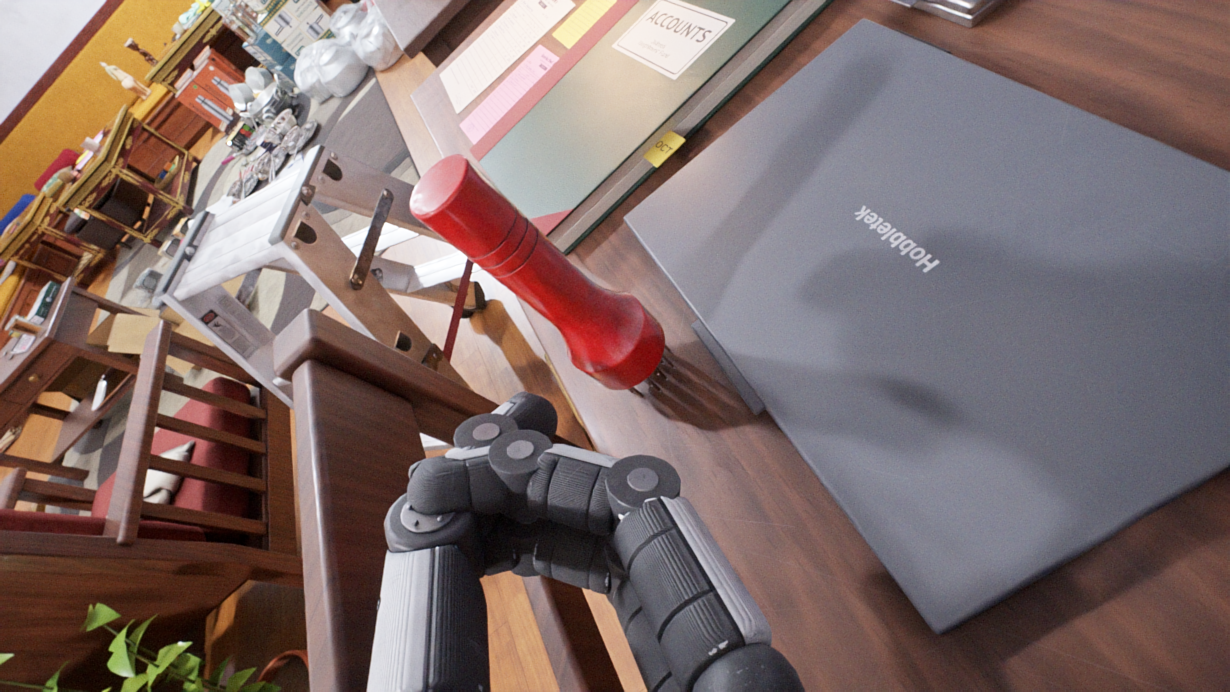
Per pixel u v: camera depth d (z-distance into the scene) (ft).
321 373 0.962
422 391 1.163
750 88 1.489
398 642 0.426
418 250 7.030
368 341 1.112
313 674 0.630
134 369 8.533
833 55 1.278
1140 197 0.826
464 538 0.524
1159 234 0.792
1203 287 0.740
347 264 2.966
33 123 16.799
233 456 4.643
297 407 0.912
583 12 2.180
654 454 1.148
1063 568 0.747
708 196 1.286
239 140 13.479
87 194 12.367
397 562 0.495
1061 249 0.850
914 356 0.892
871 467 0.853
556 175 1.597
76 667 3.887
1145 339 0.748
